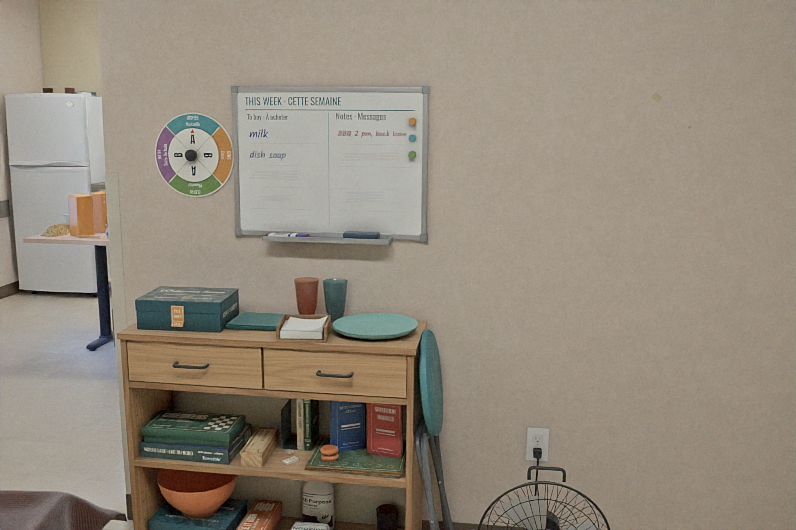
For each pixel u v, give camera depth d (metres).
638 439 2.416
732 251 2.269
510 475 2.499
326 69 2.340
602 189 2.290
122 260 2.550
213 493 2.362
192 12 2.365
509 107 2.284
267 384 2.218
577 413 2.428
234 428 2.346
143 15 2.389
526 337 2.406
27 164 5.949
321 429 2.545
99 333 5.117
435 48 2.283
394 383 2.162
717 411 2.363
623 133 2.251
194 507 2.363
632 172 2.268
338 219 2.408
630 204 2.286
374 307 2.458
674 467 2.416
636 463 2.431
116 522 2.710
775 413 2.339
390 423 2.320
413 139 2.310
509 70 2.264
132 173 2.491
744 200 2.237
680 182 2.254
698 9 2.158
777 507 2.392
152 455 2.348
